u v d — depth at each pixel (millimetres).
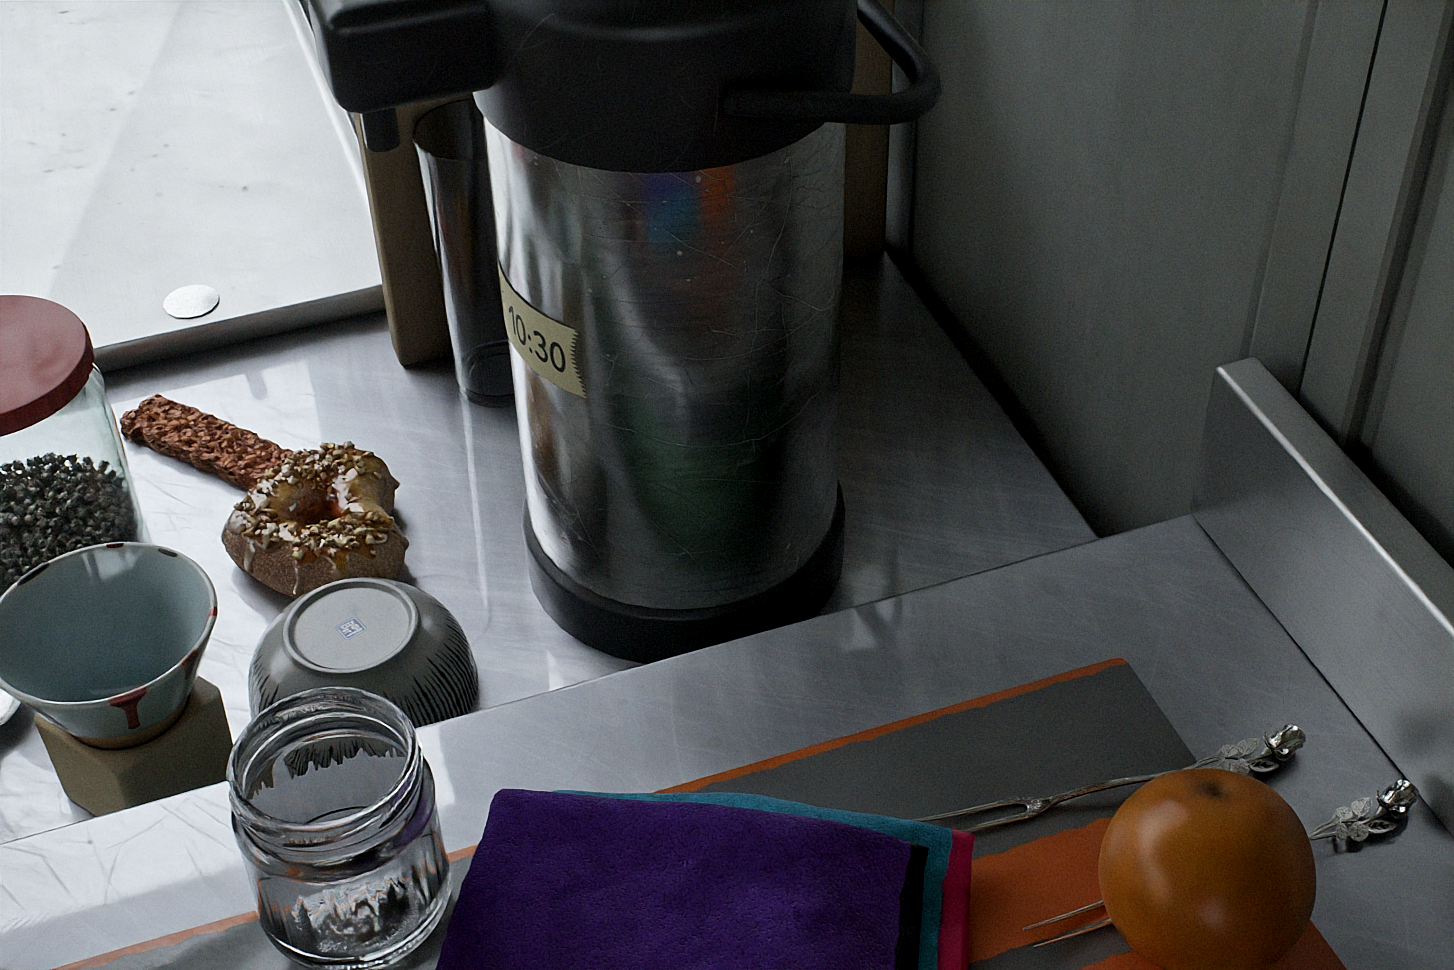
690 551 872
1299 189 756
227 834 720
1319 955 671
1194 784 647
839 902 658
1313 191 747
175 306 1130
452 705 880
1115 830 651
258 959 677
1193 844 627
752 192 756
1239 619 792
